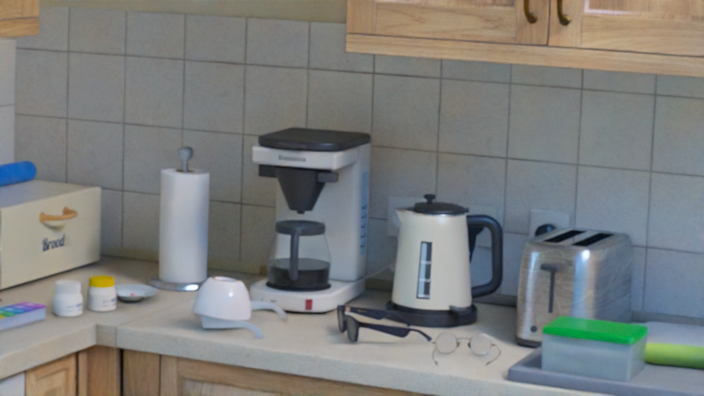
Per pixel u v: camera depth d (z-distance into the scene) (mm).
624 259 3377
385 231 3766
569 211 3597
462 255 3481
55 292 3435
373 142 3752
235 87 3868
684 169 3490
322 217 3654
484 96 3640
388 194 3753
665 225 3520
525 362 3108
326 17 3770
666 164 3504
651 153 3513
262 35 3827
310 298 3513
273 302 3534
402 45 3341
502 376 3096
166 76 3934
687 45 3124
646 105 3506
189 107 3920
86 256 3899
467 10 3281
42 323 3360
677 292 3526
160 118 3953
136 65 3962
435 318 3450
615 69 3181
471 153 3667
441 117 3684
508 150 3634
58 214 3780
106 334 3371
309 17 3786
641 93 3507
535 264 3287
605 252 3288
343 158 3525
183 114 3929
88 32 4002
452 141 3680
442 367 3144
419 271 3461
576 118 3567
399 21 3338
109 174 4025
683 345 3107
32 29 3556
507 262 3664
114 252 4054
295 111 3817
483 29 3273
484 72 3634
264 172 3584
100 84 4006
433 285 3457
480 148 3657
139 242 4015
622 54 3173
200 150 3922
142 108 3969
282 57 3814
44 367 3272
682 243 3510
